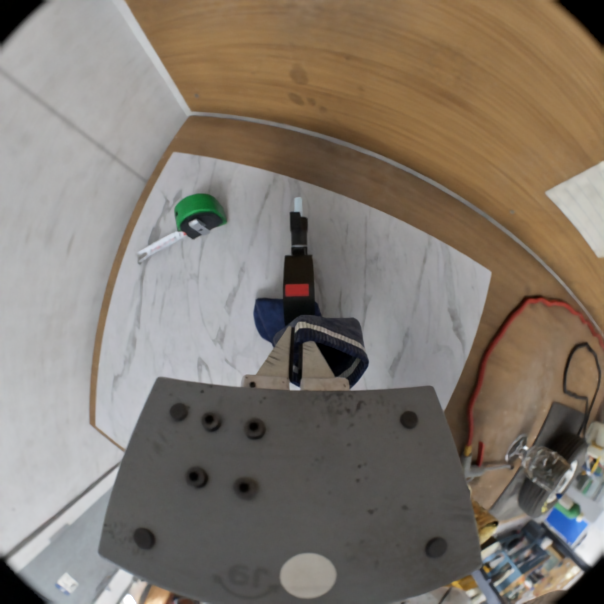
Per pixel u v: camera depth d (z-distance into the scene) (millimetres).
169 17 97
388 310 307
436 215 308
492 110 131
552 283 301
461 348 304
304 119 288
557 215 186
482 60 83
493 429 301
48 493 171
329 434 59
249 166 313
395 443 56
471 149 203
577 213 149
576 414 286
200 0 80
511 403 300
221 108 300
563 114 66
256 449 54
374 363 306
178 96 294
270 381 93
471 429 287
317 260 310
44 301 217
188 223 256
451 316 305
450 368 304
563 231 199
